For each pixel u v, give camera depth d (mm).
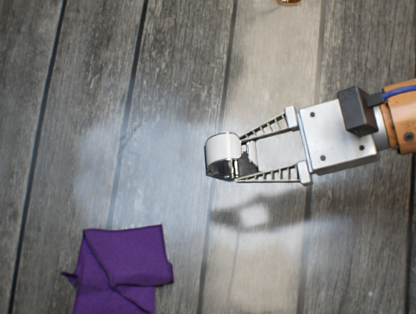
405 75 1024
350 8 1053
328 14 1051
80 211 983
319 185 985
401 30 1042
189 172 994
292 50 1037
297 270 956
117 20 1055
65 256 968
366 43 1038
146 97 1023
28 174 998
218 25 1049
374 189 982
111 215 981
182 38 1045
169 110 1017
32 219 981
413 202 976
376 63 1030
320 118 687
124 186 991
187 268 960
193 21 1052
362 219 972
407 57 1031
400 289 946
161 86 1027
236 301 948
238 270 958
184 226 975
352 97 607
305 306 944
